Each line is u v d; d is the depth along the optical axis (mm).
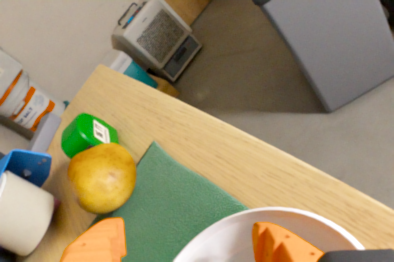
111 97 524
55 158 562
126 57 1931
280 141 1366
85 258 68
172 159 321
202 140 309
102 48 2252
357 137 1110
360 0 874
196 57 2243
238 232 108
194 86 2066
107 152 324
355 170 1055
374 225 162
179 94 2143
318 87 1141
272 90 1556
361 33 963
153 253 273
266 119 1488
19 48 2003
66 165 510
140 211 315
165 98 400
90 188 301
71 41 2139
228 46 2032
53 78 2176
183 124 344
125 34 1968
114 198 306
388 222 157
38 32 2020
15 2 1883
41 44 2057
